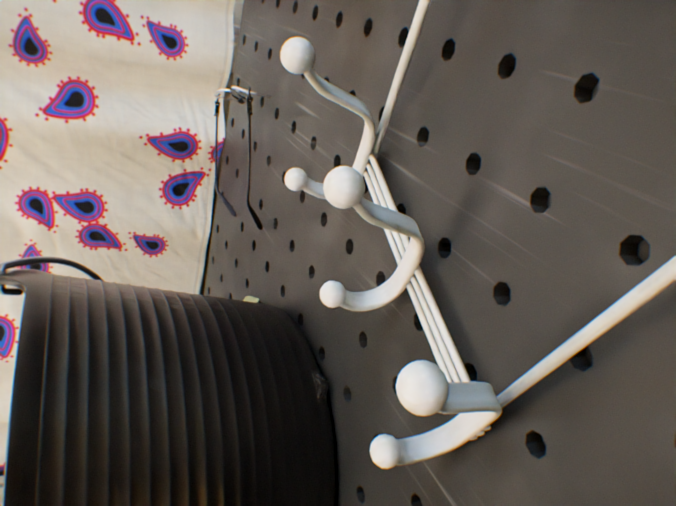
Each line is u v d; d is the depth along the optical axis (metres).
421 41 0.333
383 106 0.372
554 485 0.242
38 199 0.692
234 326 0.440
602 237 0.221
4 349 0.755
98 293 0.412
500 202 0.273
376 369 0.378
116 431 0.336
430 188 0.324
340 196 0.234
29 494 0.299
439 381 0.185
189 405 0.369
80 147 0.680
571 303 0.234
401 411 0.350
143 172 0.735
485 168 0.282
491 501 0.277
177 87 0.711
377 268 0.378
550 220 0.245
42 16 0.604
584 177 0.229
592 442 0.225
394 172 0.359
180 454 0.353
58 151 0.675
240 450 0.377
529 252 0.256
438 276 0.317
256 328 0.450
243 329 0.441
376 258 0.379
